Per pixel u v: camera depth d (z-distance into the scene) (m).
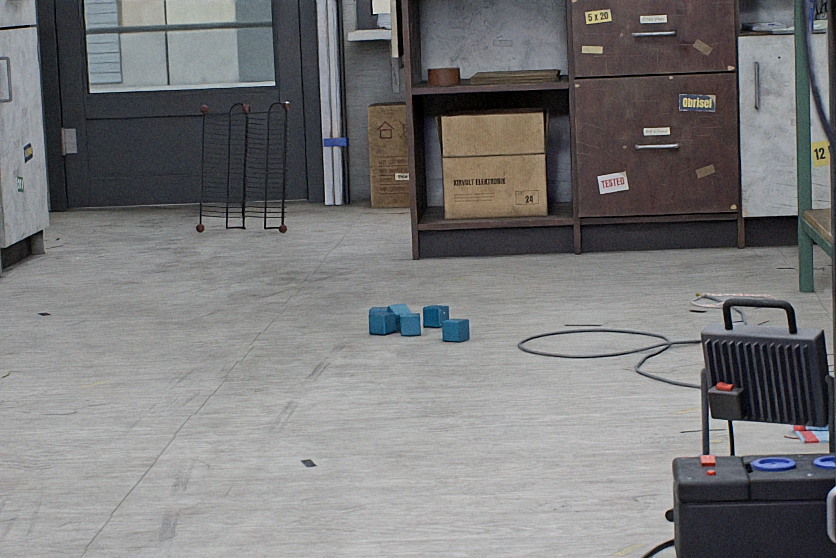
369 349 4.709
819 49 6.024
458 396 4.132
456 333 4.743
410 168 6.160
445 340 4.763
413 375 4.374
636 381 4.206
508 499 3.296
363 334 4.915
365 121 7.935
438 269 5.973
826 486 2.772
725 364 3.127
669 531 3.066
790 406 3.109
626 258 6.035
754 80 6.047
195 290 5.761
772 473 2.807
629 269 5.807
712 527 2.788
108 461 3.687
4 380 4.518
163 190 8.021
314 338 4.888
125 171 8.036
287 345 4.808
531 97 6.592
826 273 5.572
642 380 4.214
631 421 3.832
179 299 5.604
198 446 3.778
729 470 2.832
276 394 4.232
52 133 8.008
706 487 2.781
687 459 2.906
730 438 3.145
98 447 3.805
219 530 3.182
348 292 5.600
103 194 8.038
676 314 5.009
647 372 4.296
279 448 3.733
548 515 3.187
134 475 3.571
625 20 6.046
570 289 5.483
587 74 6.073
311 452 3.690
